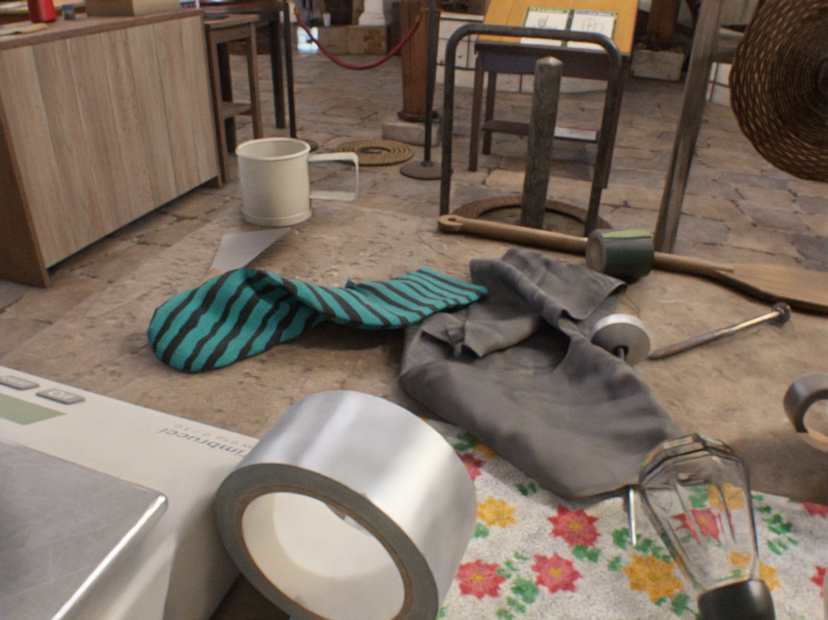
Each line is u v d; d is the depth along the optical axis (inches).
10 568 8.35
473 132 133.45
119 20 91.73
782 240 110.04
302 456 9.49
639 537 13.41
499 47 122.47
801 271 24.86
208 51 115.40
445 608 11.88
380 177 133.00
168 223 109.55
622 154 153.64
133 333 20.42
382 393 18.04
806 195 132.51
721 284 24.46
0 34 78.05
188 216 112.42
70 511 9.31
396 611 10.27
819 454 16.05
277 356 19.50
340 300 20.14
